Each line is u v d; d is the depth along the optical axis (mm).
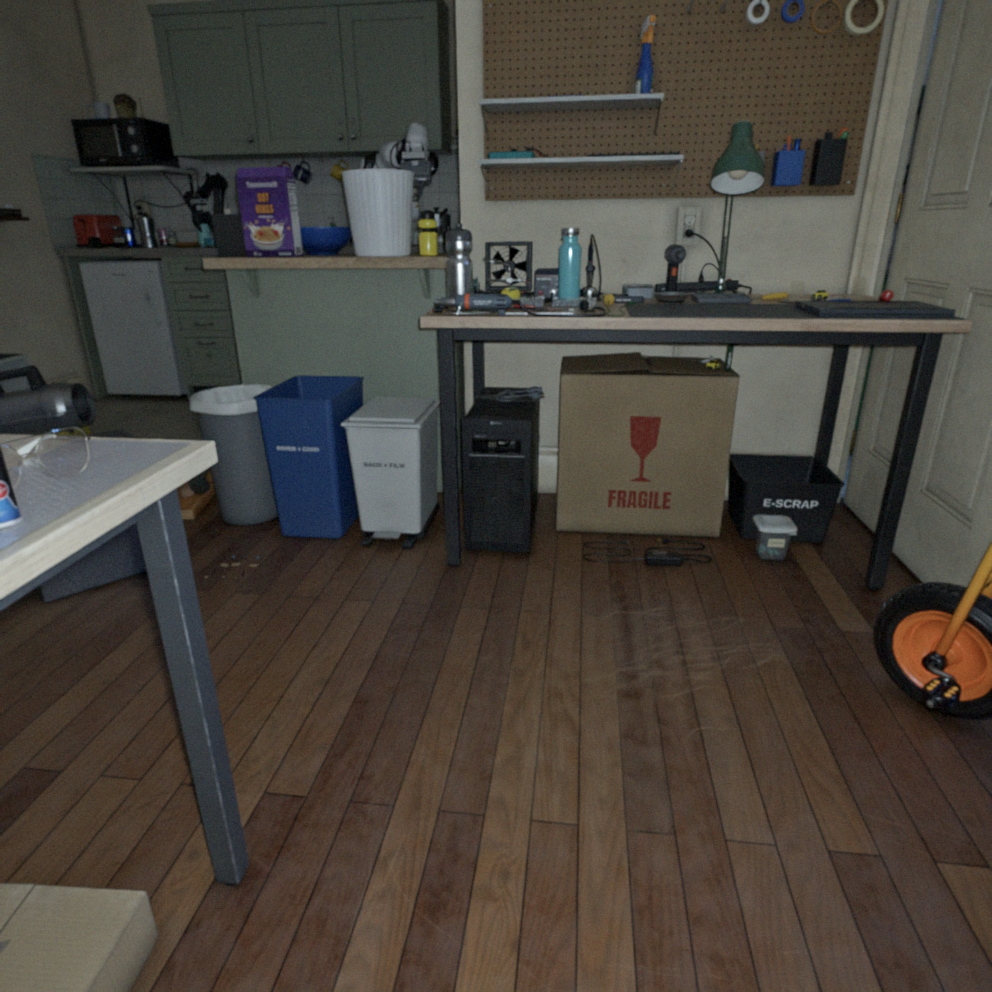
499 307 1771
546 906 1050
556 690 1541
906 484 1823
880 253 2226
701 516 2265
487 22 2130
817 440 2416
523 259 2398
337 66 3660
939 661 1364
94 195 4220
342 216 4249
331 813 1221
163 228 4322
